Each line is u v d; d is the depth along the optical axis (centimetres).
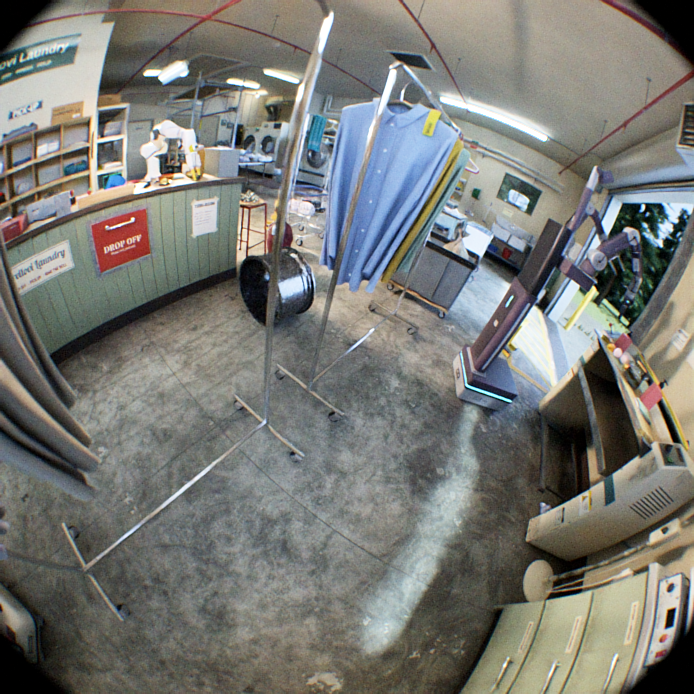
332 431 133.8
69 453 23.4
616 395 111.9
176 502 83.4
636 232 63.6
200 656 34.8
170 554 65.4
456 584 78.7
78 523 52.8
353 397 154.6
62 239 76.5
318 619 62.0
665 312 90.9
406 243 95.8
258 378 147.4
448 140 59.2
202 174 150.3
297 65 340.9
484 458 138.9
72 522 51.1
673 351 74.8
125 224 109.2
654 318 104.5
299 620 60.2
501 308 146.0
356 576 79.7
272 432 114.2
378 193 81.9
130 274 130.6
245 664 38.3
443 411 162.1
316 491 107.0
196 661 32.1
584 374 124.4
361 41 203.9
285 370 143.6
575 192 391.5
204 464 101.2
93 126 119.4
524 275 128.0
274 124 602.0
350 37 195.4
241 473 103.9
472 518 107.4
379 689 35.6
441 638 56.4
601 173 69.6
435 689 33.0
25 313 21.9
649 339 106.9
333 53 263.6
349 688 35.9
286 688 32.6
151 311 161.0
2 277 14.2
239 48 236.3
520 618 46.8
